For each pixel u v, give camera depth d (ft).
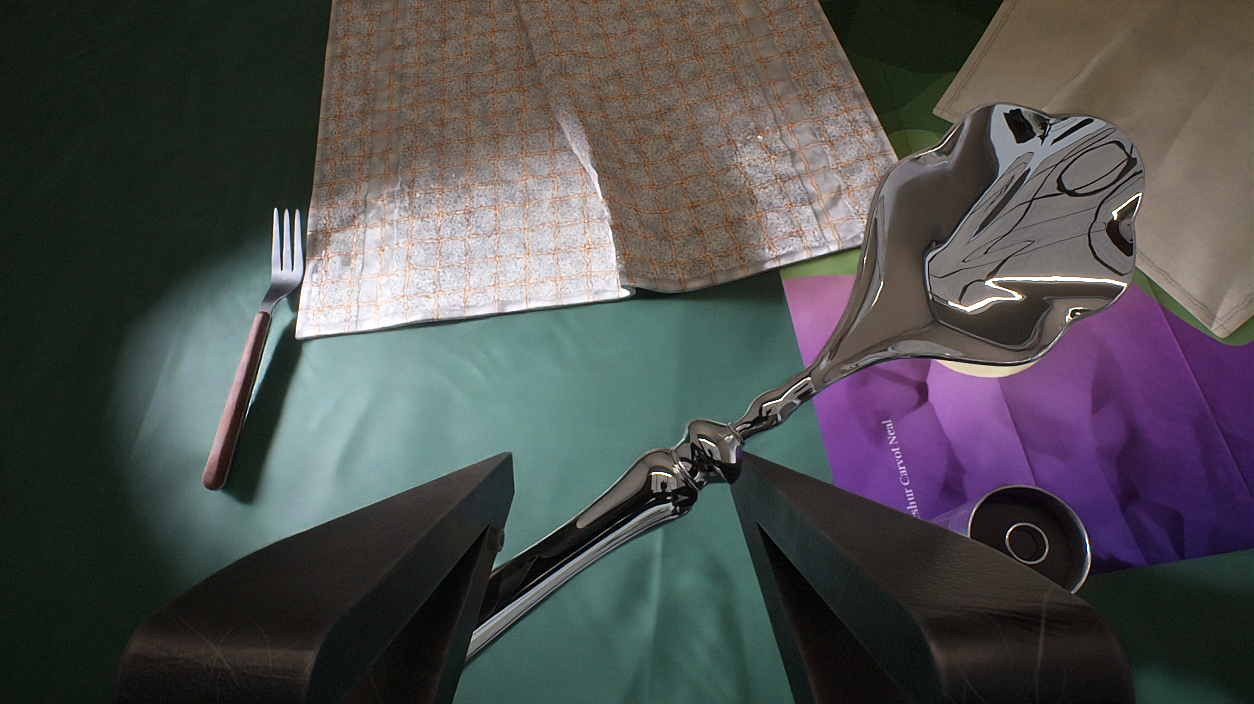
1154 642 1.170
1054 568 0.917
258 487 1.463
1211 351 1.342
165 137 1.880
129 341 1.641
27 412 1.599
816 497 0.359
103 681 1.346
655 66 1.757
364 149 1.763
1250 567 1.195
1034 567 0.921
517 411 1.462
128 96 1.958
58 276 1.740
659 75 1.745
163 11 2.080
